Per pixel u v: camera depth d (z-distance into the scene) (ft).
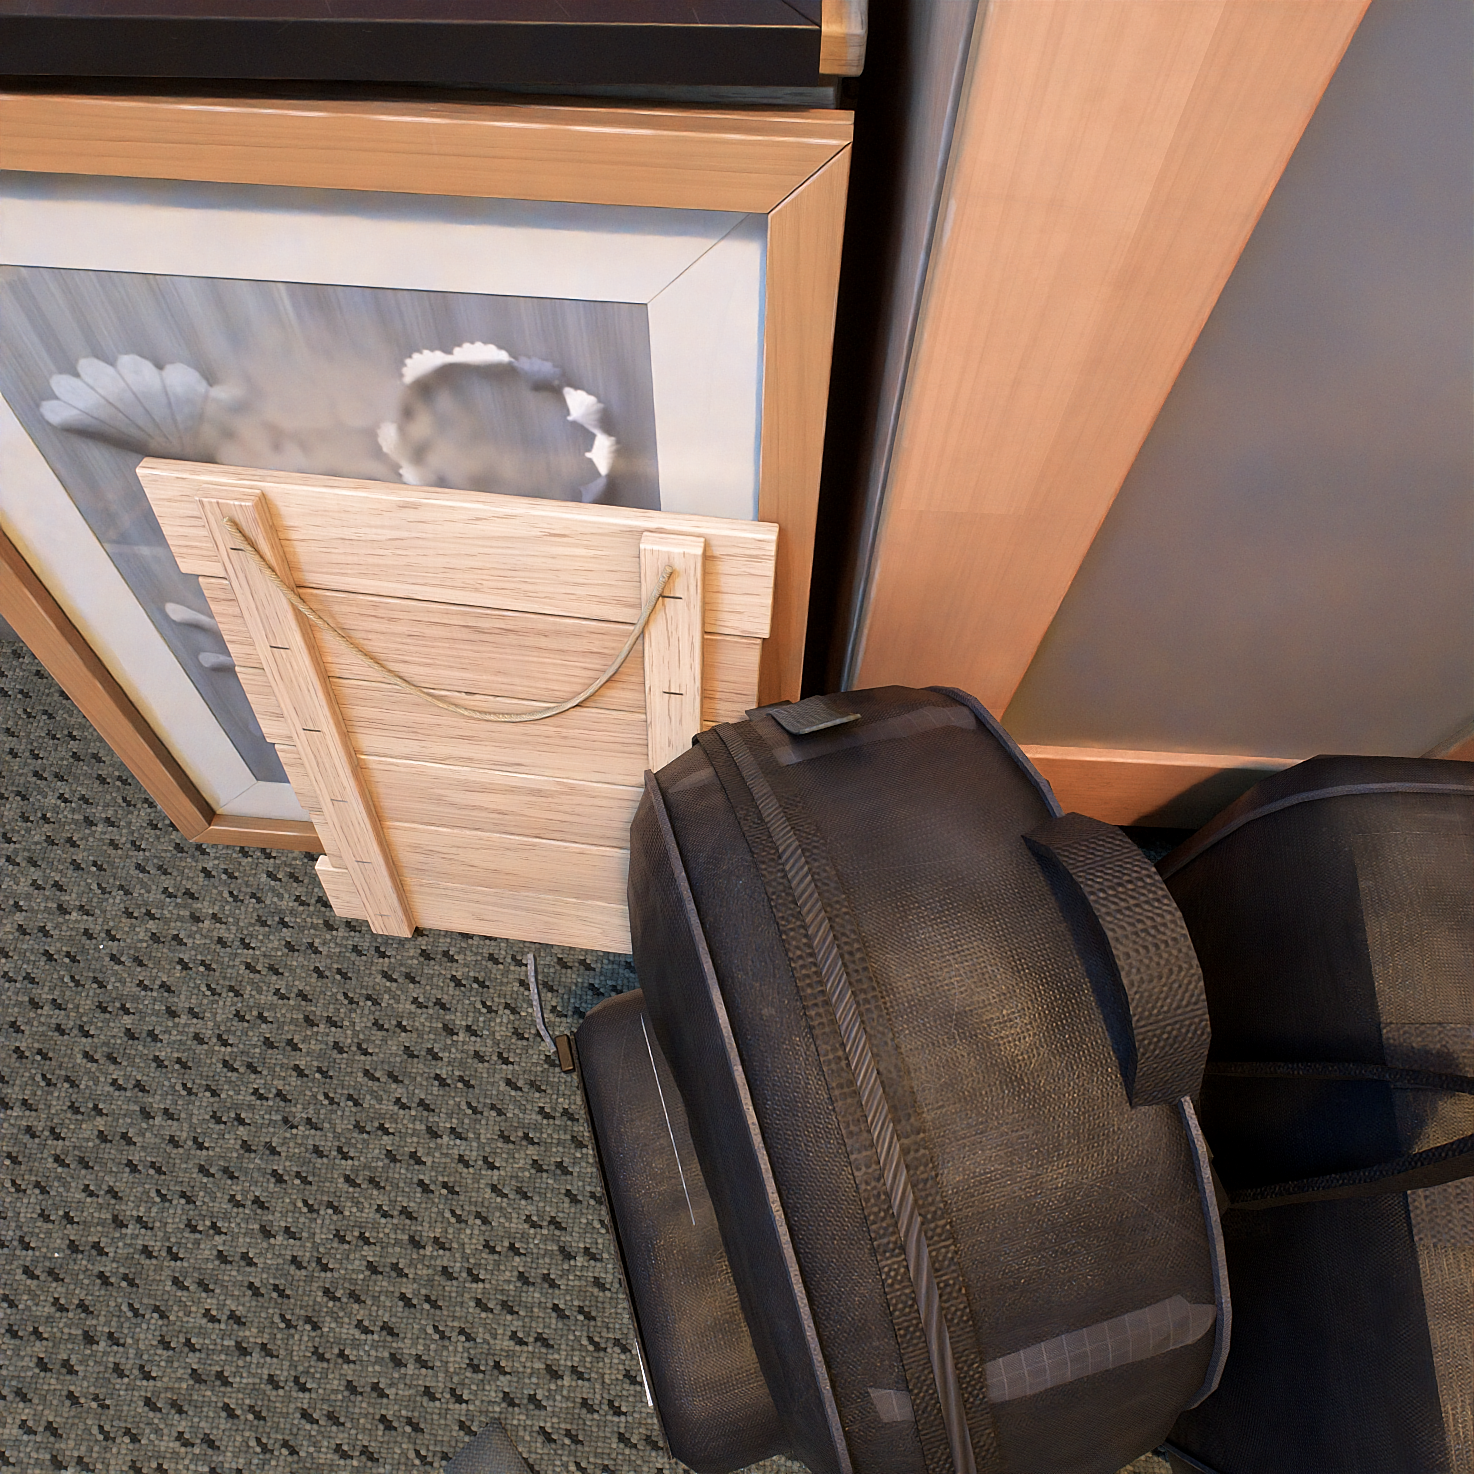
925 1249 1.030
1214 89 0.857
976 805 1.188
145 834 2.686
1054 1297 1.072
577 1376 2.236
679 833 1.268
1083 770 2.138
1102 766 2.114
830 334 1.350
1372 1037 1.572
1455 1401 1.383
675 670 1.771
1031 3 0.806
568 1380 2.234
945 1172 1.045
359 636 1.859
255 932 2.591
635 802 2.109
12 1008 2.529
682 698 1.819
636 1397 2.221
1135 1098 1.057
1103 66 0.846
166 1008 2.526
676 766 1.458
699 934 1.149
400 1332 2.270
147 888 2.634
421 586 1.754
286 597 1.761
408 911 2.504
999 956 1.091
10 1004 2.533
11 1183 2.386
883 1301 1.049
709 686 1.842
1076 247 1.002
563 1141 2.408
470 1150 2.402
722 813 1.259
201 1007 2.526
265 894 2.625
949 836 1.159
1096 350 1.118
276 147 1.217
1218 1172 1.792
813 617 2.895
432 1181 2.379
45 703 2.823
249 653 1.928
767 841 1.170
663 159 1.190
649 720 1.870
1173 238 0.987
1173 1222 1.079
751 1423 1.485
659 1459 2.180
